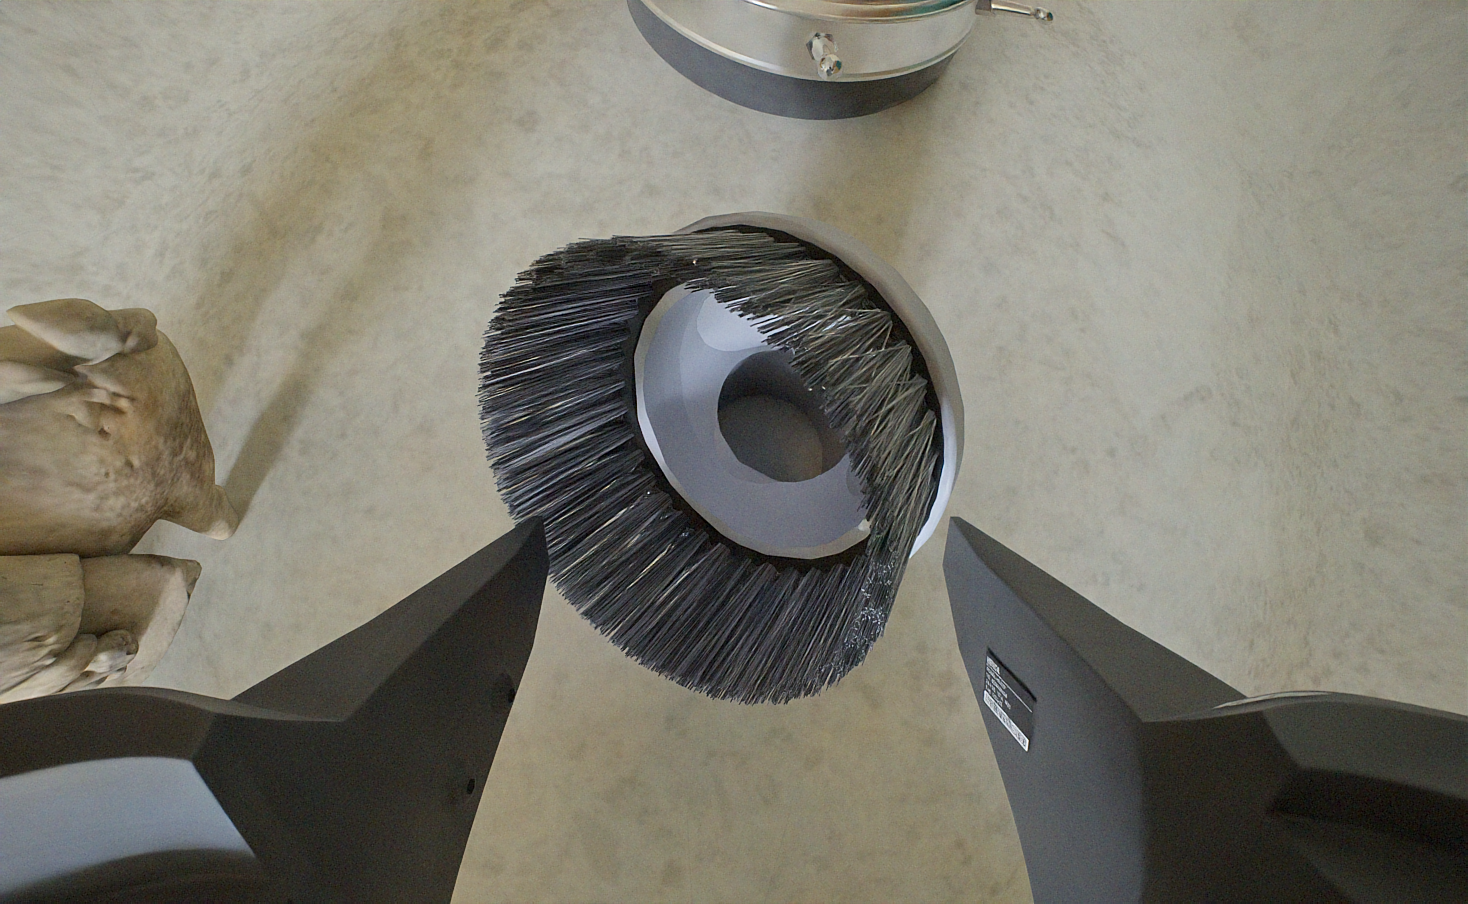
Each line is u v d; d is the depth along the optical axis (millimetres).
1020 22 235
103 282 181
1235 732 53
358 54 206
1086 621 90
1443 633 203
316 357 184
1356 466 215
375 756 77
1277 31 256
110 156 190
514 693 110
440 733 92
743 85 199
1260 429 211
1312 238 235
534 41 211
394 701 81
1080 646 85
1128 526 198
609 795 170
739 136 211
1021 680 98
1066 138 224
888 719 180
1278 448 211
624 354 137
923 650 185
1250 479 206
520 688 173
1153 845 64
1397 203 241
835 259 106
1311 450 213
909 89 206
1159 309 214
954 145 218
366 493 179
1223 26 254
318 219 192
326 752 69
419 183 197
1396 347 228
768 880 169
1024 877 175
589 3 216
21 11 196
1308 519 207
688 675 125
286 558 173
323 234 192
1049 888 87
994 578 104
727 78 198
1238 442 208
